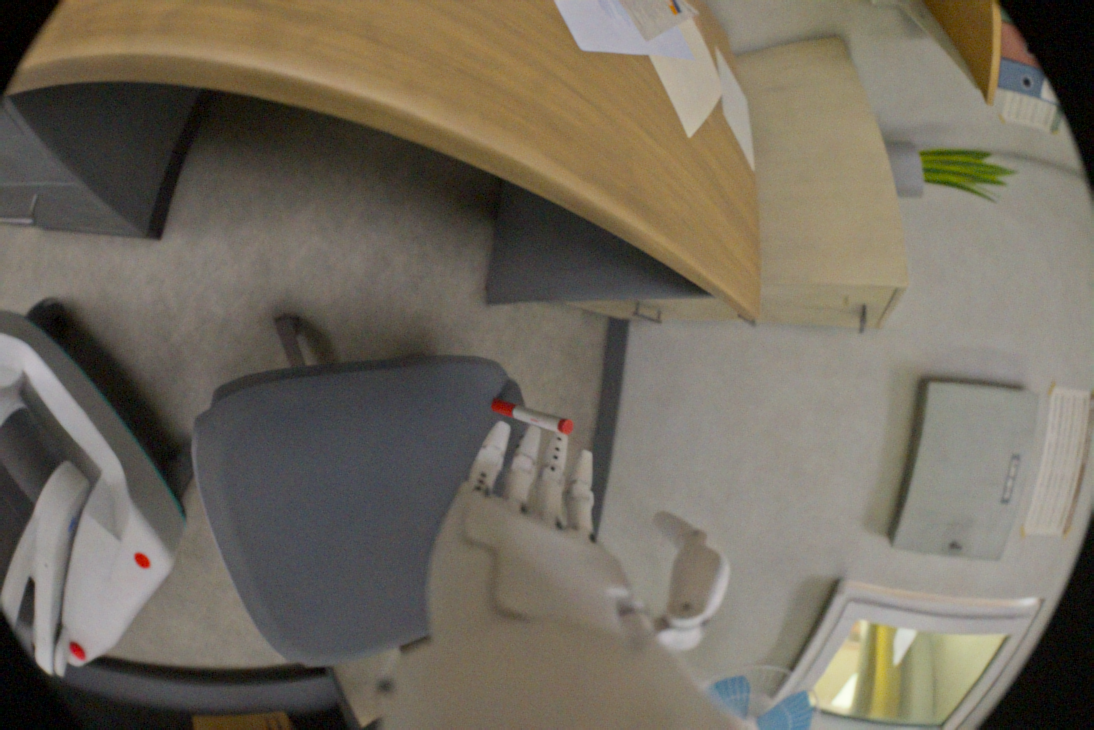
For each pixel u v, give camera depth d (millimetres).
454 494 459
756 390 976
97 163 149
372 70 114
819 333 831
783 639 713
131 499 243
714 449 1061
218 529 255
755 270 481
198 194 505
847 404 746
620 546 1280
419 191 872
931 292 543
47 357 167
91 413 231
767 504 891
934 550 387
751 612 832
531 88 172
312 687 586
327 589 336
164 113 270
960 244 445
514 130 167
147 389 465
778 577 801
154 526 267
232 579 259
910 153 399
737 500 970
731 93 448
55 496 115
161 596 413
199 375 555
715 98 376
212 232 546
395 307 865
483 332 1047
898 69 319
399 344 880
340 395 350
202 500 252
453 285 969
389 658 857
